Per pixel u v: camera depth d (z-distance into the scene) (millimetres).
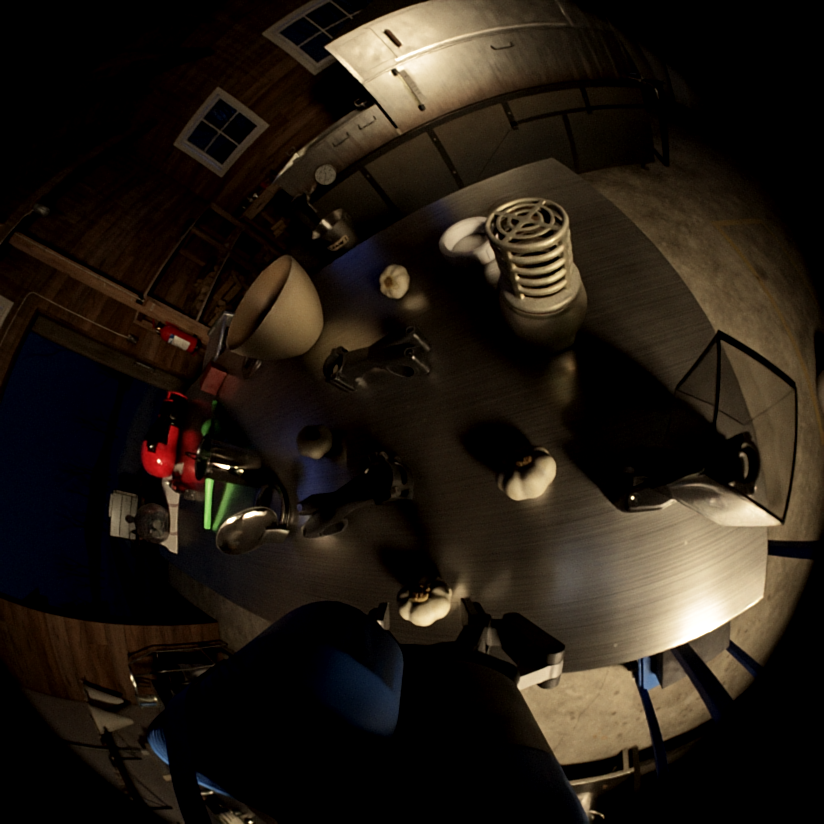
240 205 2929
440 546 236
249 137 2016
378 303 391
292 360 481
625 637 112
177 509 682
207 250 2701
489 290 287
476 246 317
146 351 1949
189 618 2210
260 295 456
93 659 656
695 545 102
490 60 468
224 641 1703
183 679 1118
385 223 1540
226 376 678
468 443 253
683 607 88
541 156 978
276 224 3058
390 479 243
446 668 64
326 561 304
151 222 1955
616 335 191
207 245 2703
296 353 432
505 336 261
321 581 299
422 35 374
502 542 206
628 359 180
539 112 701
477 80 612
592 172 1014
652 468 123
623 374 181
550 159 279
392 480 242
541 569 179
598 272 211
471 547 220
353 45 440
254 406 518
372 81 667
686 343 142
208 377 648
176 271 2296
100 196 1241
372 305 397
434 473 264
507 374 249
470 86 657
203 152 1989
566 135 785
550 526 188
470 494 237
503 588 191
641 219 795
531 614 169
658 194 703
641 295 178
